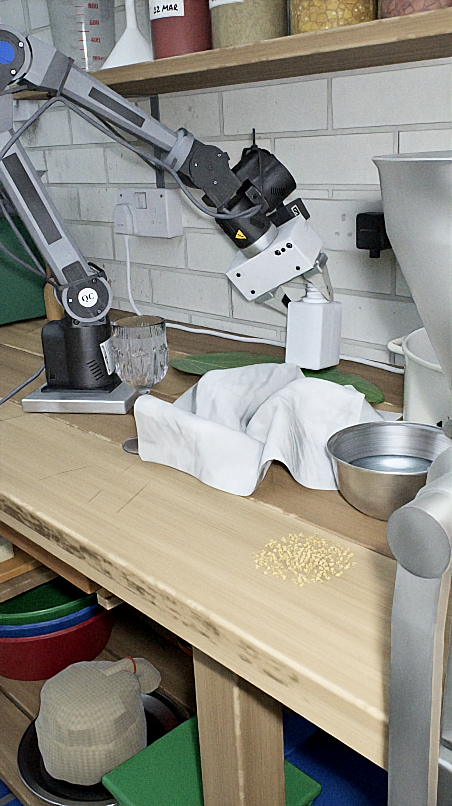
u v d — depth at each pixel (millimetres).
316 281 1054
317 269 1034
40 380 1126
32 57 862
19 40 851
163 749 1015
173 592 576
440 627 334
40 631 1389
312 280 1055
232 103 1223
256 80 1147
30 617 1374
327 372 1089
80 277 947
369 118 1047
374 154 1055
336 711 470
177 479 769
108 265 1588
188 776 970
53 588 1670
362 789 1179
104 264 1597
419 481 619
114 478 779
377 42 763
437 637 334
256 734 716
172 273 1441
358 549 622
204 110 1273
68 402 971
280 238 1020
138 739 1218
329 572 591
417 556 330
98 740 1172
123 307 1586
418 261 323
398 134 1020
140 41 1174
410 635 342
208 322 1400
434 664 337
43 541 720
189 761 993
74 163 1585
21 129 873
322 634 518
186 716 1352
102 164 1516
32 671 1442
